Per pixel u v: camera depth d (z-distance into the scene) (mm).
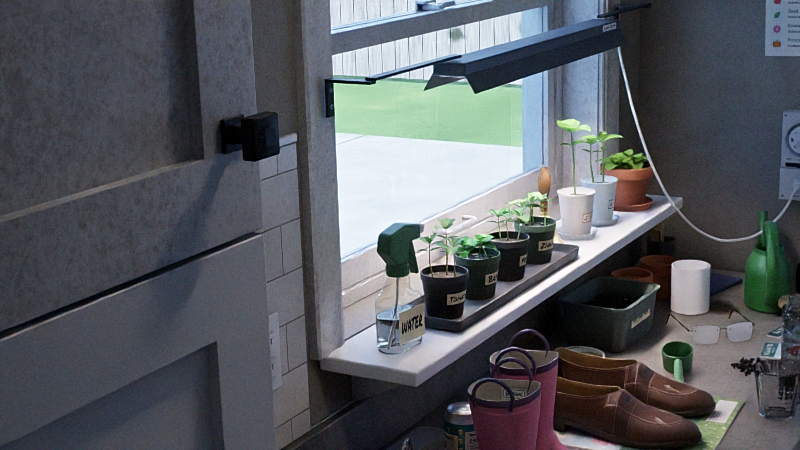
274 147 834
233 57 836
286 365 1992
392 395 2260
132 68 769
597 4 2930
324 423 2100
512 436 1890
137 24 768
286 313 1978
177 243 807
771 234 2819
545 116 2987
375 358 2059
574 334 2688
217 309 848
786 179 3034
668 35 3138
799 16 2976
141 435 809
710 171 3164
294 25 1935
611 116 3028
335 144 2046
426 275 2245
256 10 1856
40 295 712
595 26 2599
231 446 876
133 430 802
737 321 2819
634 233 2757
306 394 2048
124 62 762
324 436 2084
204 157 822
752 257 2889
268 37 1887
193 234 820
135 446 805
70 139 731
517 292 2335
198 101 813
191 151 822
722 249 3194
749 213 3140
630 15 3105
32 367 712
